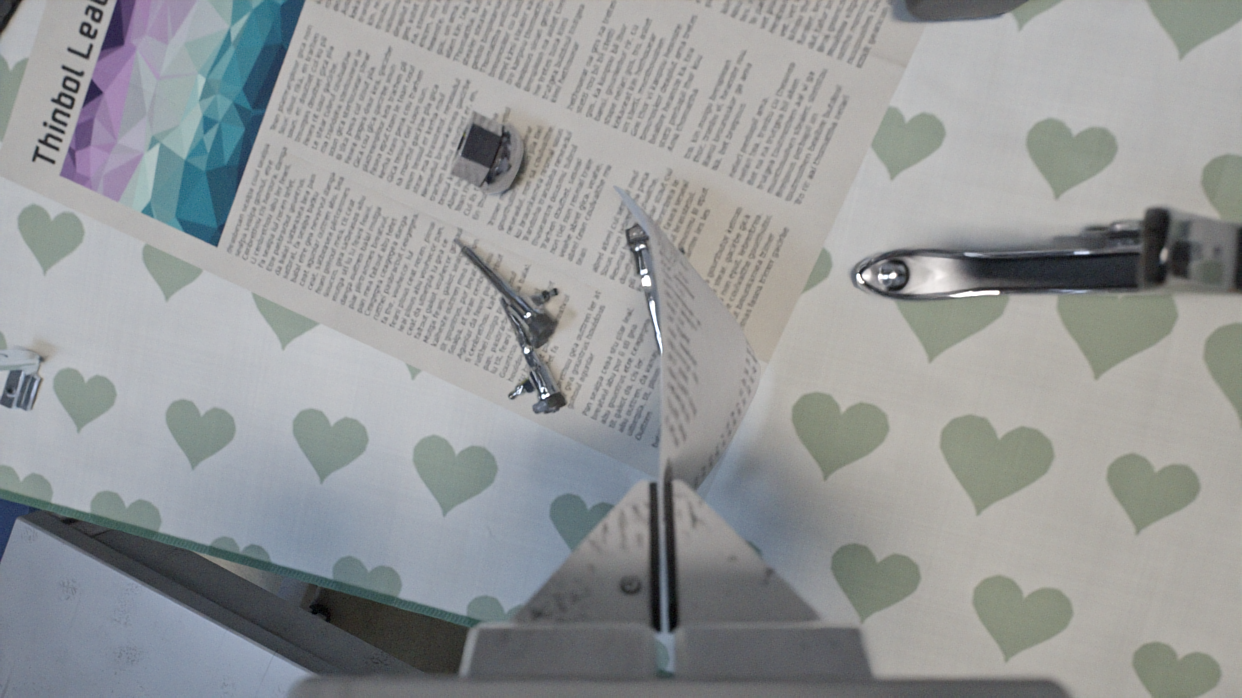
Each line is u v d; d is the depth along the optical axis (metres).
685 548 0.117
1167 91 0.204
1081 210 0.209
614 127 0.223
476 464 0.237
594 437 0.232
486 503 0.238
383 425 0.240
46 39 0.244
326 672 0.420
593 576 0.113
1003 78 0.209
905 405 0.219
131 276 0.248
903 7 0.210
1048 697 0.074
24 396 0.254
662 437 0.133
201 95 0.239
